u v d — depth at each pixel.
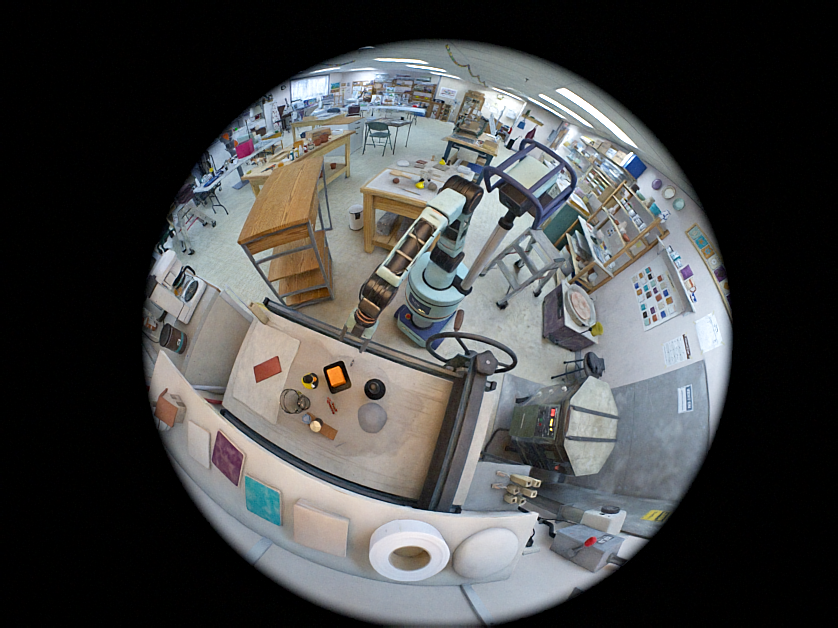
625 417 1.185
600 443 0.995
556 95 1.052
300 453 0.616
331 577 0.165
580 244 2.130
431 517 0.305
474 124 2.063
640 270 1.351
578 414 1.027
